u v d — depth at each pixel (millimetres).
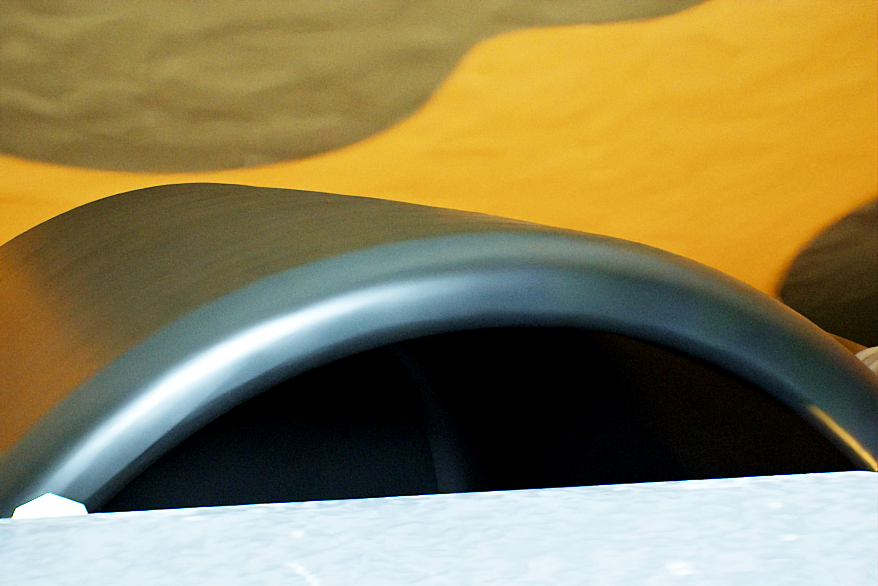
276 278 95
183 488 192
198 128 257
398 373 198
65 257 136
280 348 93
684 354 104
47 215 278
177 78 243
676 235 317
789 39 254
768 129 281
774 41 254
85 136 255
